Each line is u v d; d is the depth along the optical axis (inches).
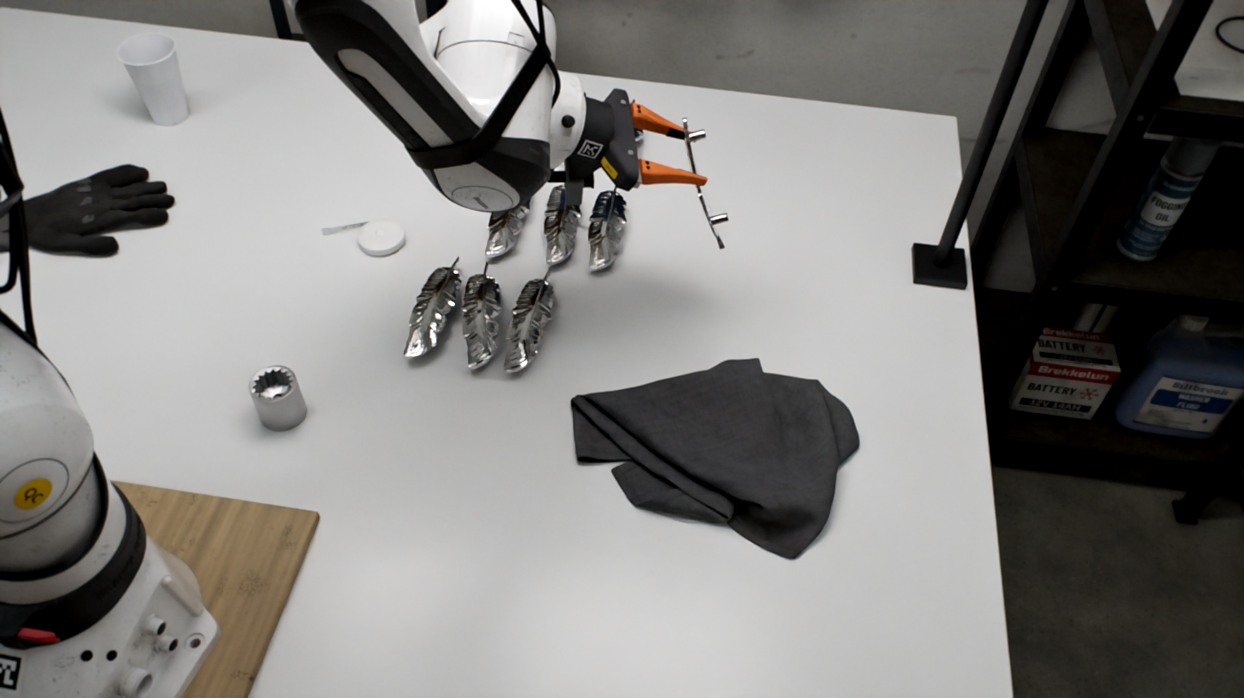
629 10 74.16
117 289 44.81
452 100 28.06
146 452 39.32
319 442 39.84
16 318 43.55
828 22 72.65
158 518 36.95
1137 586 76.09
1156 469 78.59
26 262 23.68
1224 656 72.68
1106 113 75.00
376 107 27.93
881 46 73.48
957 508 38.69
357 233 47.52
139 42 50.65
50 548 27.41
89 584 29.24
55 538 27.30
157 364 42.14
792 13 72.52
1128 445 78.14
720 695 33.74
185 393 41.21
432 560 36.66
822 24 72.84
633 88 55.48
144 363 42.16
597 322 44.33
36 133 51.59
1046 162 73.19
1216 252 67.56
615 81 55.85
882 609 35.91
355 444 39.83
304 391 41.44
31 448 21.94
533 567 36.59
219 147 51.28
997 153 78.95
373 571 36.31
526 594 35.90
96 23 58.09
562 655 34.48
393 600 35.61
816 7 71.92
